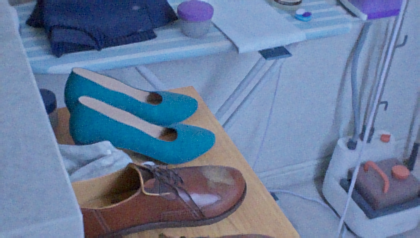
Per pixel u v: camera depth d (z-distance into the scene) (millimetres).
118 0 1296
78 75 964
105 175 853
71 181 882
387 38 2022
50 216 282
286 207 2181
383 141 2134
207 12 1278
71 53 1223
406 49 2124
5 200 288
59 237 286
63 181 302
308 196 2237
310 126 2152
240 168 1004
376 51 2069
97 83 978
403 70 2181
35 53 1213
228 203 899
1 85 368
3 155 315
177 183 867
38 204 288
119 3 1295
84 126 907
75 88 970
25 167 309
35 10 1317
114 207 807
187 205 869
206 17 1276
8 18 440
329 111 2147
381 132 2181
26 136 329
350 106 2177
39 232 279
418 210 2051
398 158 2456
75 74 964
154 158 980
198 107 1141
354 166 2105
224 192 899
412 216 2045
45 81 1620
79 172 894
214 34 1335
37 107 352
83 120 904
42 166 310
